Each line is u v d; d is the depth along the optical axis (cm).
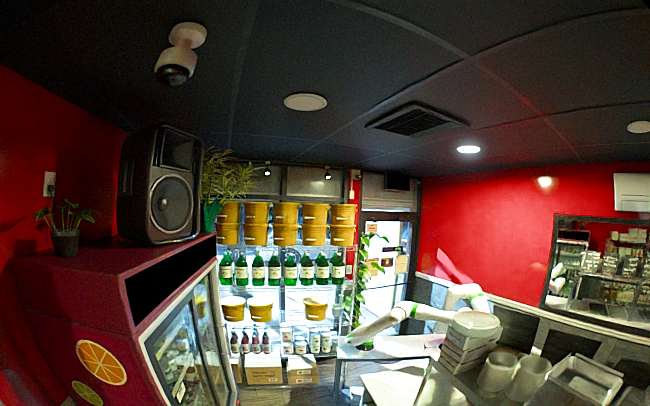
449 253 264.9
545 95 55.3
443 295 267.9
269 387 211.0
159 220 90.5
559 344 48.3
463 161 188.9
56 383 36.6
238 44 50.9
